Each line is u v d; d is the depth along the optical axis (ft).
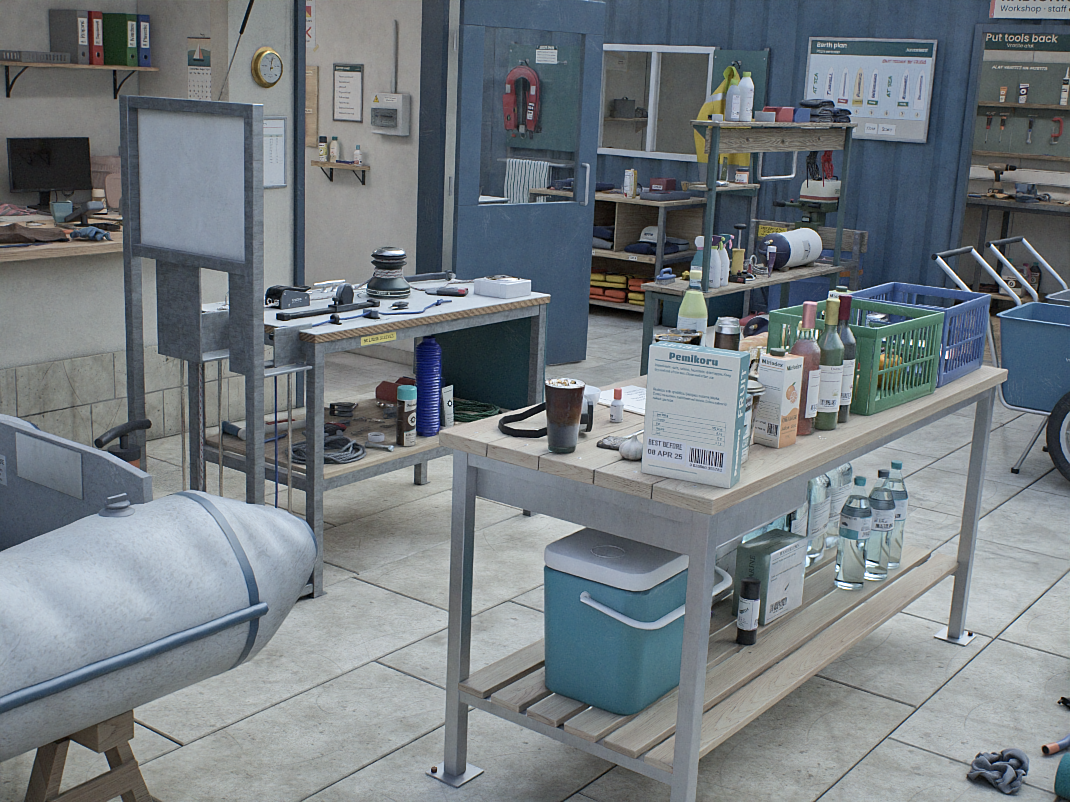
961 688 12.345
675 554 9.823
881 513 12.466
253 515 9.359
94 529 8.469
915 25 27.593
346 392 22.629
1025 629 13.792
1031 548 16.316
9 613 7.644
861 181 28.861
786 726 11.455
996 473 19.531
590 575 9.602
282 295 14.253
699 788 10.376
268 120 19.969
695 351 8.557
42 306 17.493
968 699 12.125
